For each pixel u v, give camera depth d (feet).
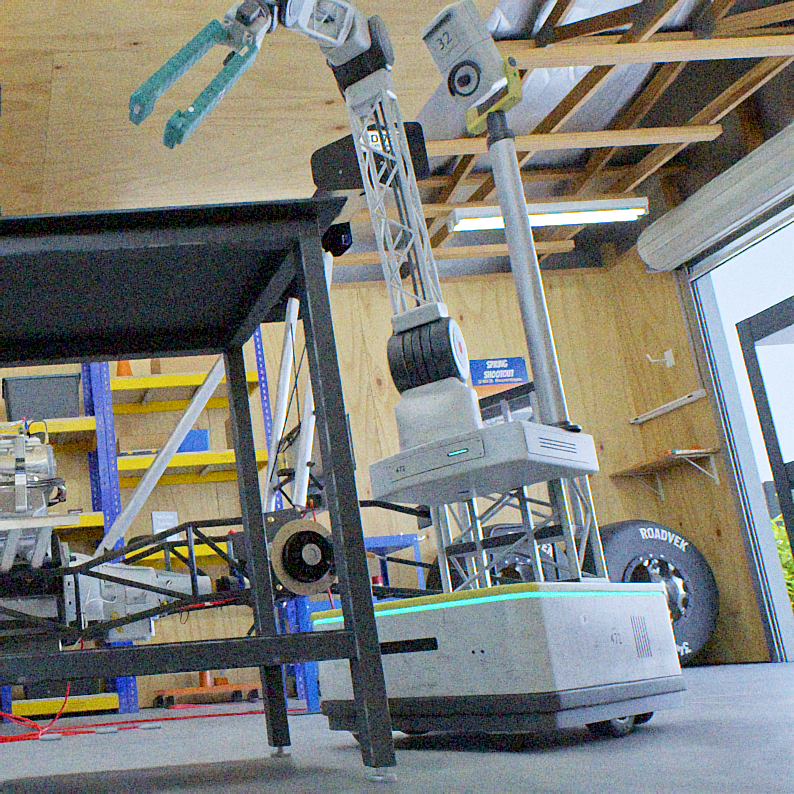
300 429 11.998
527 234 6.195
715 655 17.285
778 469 6.393
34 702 15.742
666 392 18.153
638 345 18.854
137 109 4.877
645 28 12.284
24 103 12.483
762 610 15.999
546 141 14.437
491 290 19.570
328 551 10.901
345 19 6.034
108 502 16.515
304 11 5.480
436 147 14.368
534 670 4.910
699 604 16.650
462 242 19.540
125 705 15.743
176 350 6.308
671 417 18.058
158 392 18.029
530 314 6.104
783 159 14.271
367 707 4.263
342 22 6.035
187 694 17.577
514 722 4.972
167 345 6.312
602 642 5.323
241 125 13.371
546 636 4.960
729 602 16.885
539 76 15.518
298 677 15.915
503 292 19.566
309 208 4.744
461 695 5.232
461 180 17.210
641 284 18.672
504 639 5.021
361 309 19.404
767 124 15.779
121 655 4.289
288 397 18.937
